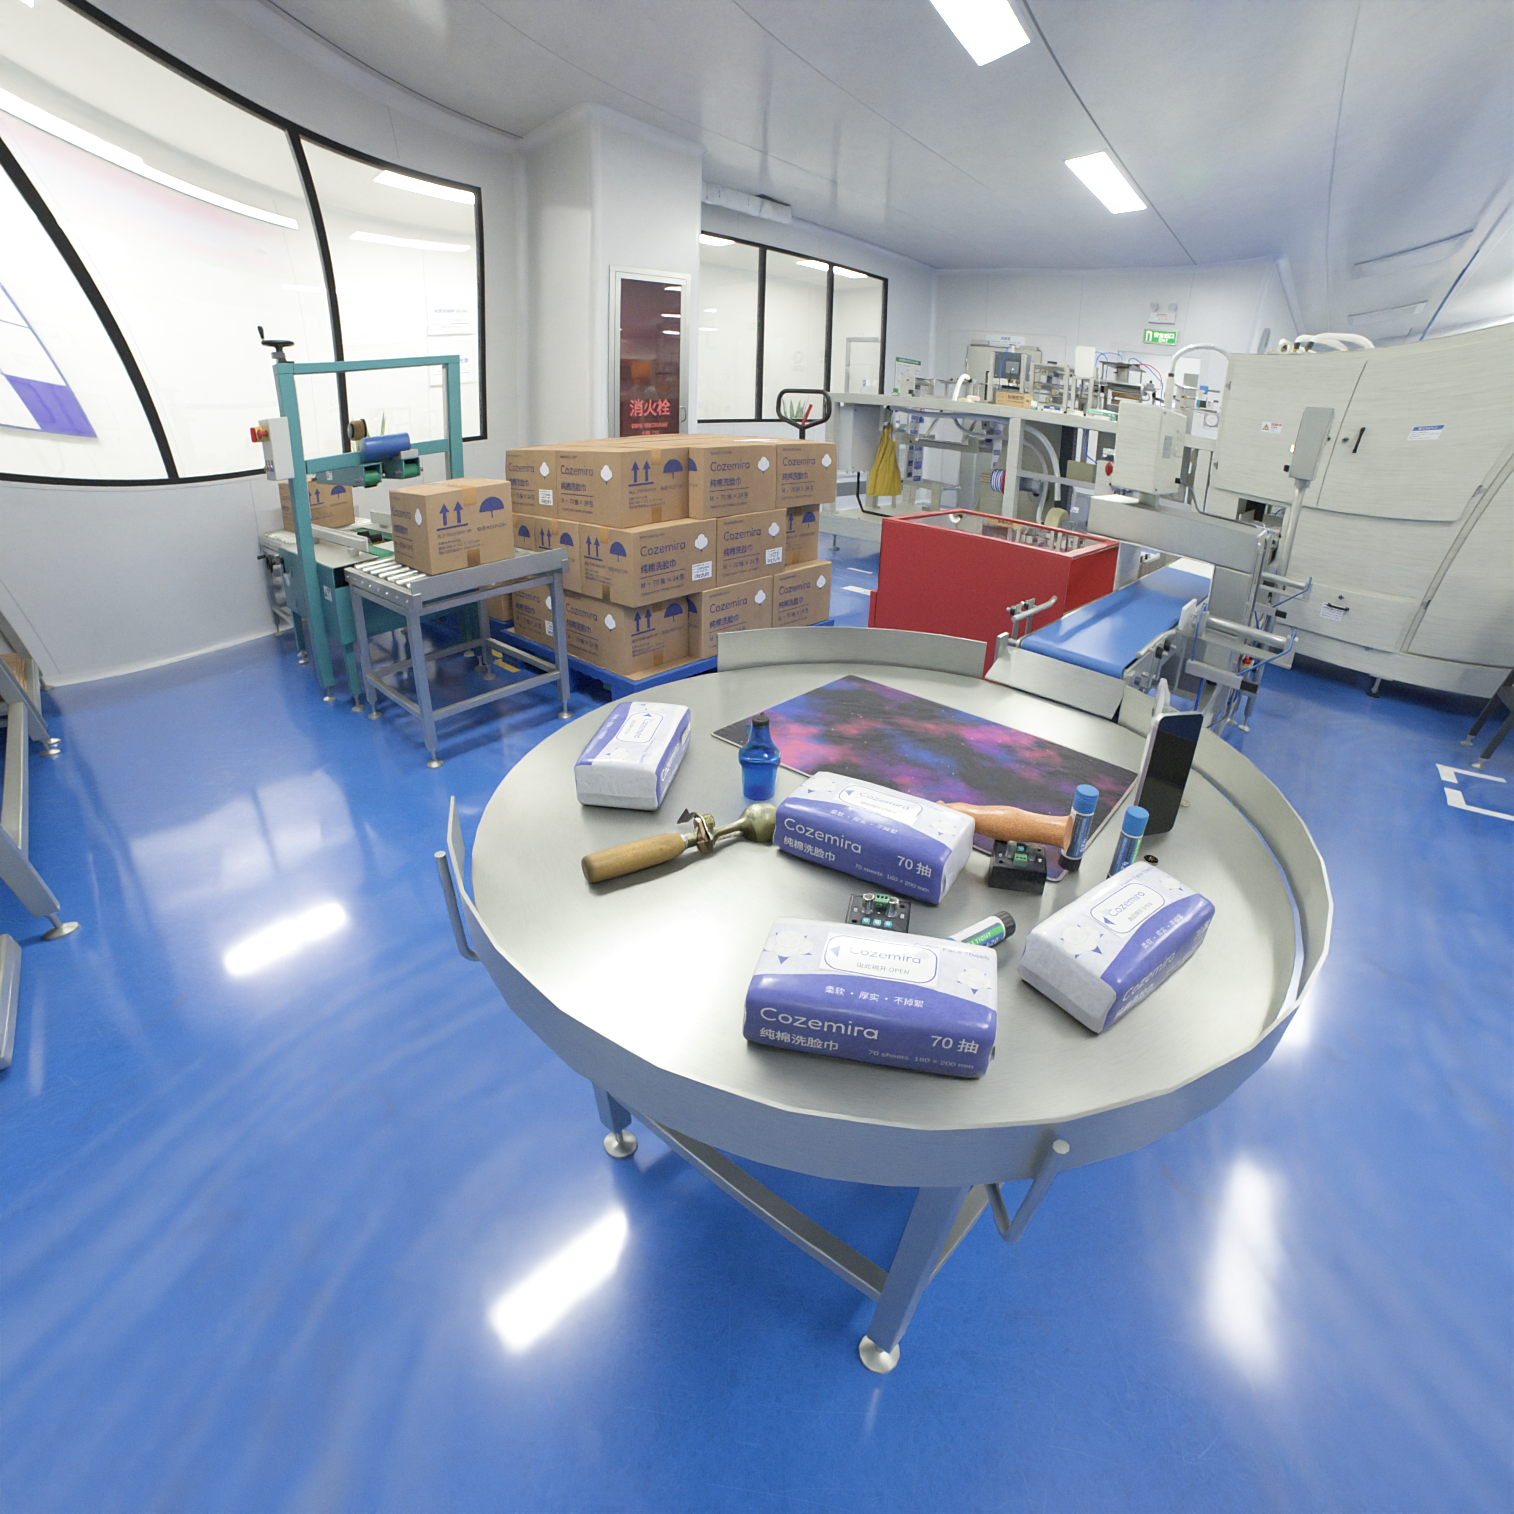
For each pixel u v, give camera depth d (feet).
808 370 32.452
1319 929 2.002
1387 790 7.945
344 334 17.442
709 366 28.137
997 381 27.735
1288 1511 2.501
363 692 9.899
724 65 9.910
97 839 6.250
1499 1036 4.491
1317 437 7.263
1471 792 7.951
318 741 8.450
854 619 13.256
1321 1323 2.951
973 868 2.581
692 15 8.878
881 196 15.990
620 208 12.407
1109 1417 2.618
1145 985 1.877
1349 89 11.179
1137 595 5.709
